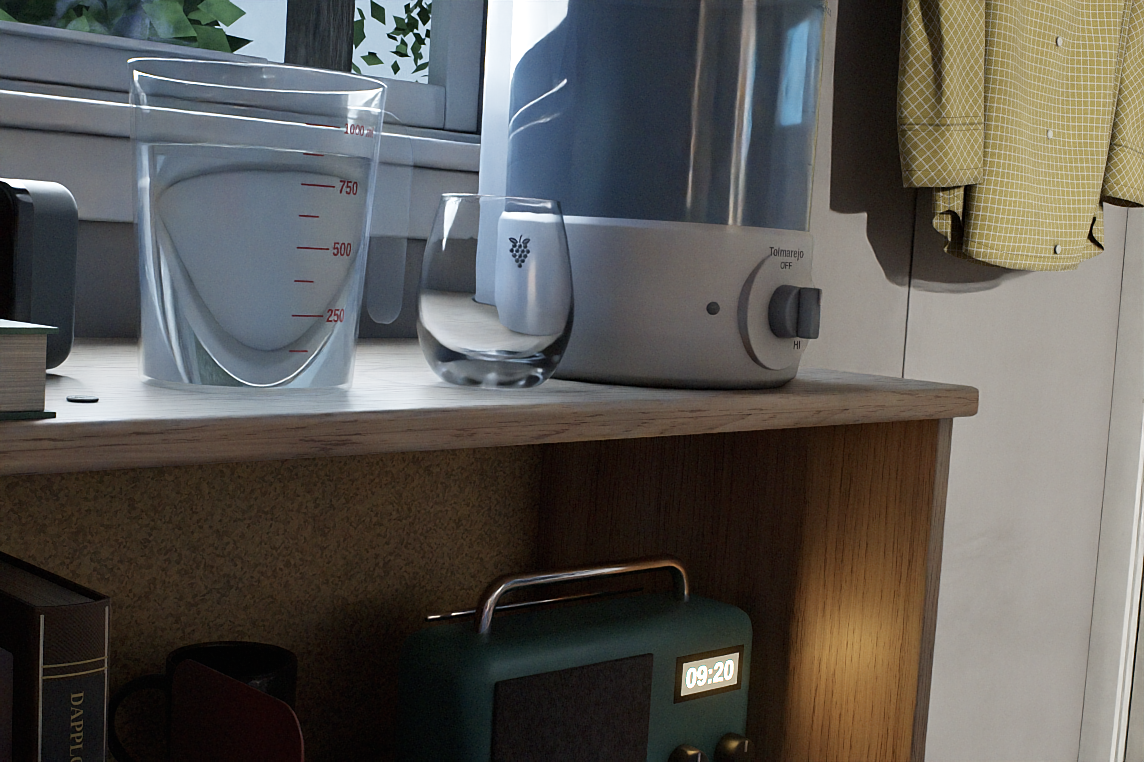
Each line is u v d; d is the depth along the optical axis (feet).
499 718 2.968
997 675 6.109
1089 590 6.593
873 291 5.238
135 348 2.987
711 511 3.714
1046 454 6.200
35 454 1.810
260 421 2.028
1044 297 6.060
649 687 3.244
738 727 3.466
